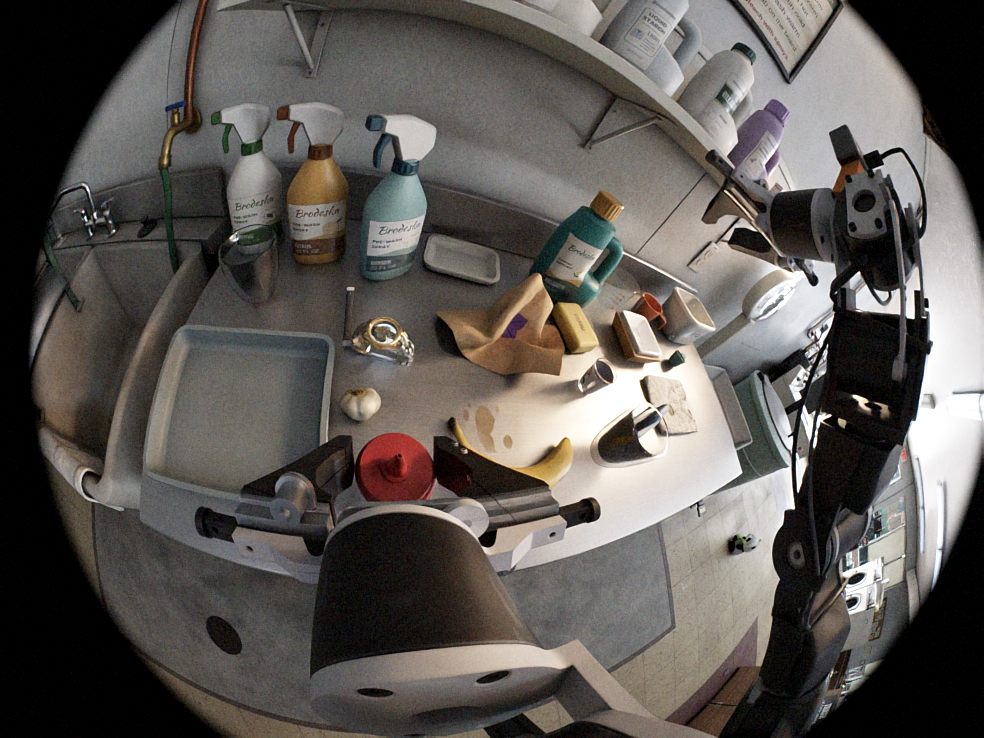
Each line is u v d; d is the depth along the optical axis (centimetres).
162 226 23.6
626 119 37.7
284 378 27.3
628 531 35.7
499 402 39.7
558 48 20.0
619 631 90.9
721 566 136.2
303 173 25.5
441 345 40.8
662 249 67.2
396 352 36.8
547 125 39.2
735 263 72.8
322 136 23.0
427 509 7.3
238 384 23.5
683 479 46.6
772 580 144.1
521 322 45.8
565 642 81.9
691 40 16.3
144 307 28.7
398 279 44.0
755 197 14.2
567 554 30.5
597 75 25.6
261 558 5.2
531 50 26.8
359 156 38.1
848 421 7.9
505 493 11.2
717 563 136.8
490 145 41.7
